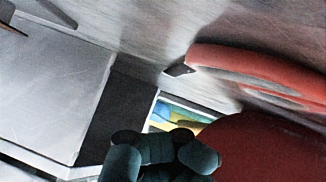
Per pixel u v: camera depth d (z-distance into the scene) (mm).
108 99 672
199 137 474
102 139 665
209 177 238
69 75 422
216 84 375
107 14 252
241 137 429
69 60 424
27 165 472
